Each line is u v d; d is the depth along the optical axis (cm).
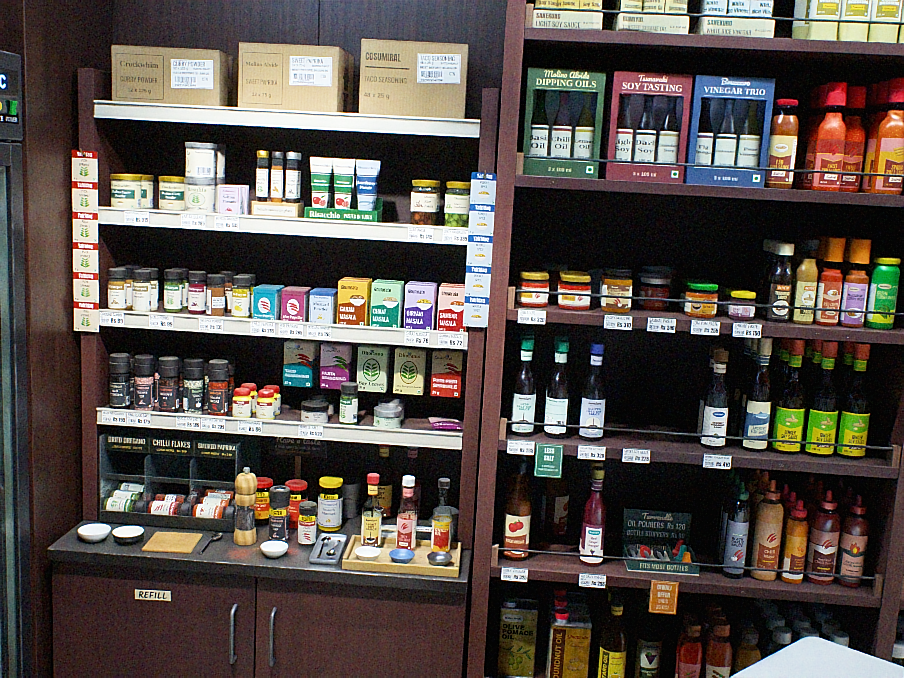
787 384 221.8
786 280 216.0
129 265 250.9
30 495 228.1
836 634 230.7
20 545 220.2
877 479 229.1
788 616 243.9
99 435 247.8
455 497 267.5
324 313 238.1
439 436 239.8
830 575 222.9
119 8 253.7
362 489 269.0
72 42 232.6
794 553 225.7
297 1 250.2
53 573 234.3
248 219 234.3
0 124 200.3
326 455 262.8
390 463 267.2
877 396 232.4
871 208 244.4
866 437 221.7
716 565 224.6
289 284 261.0
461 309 235.4
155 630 234.9
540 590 270.1
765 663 193.2
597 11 206.5
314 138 254.2
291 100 231.6
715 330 214.6
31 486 227.7
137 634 235.4
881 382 230.5
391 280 242.9
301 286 260.9
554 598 248.0
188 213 234.7
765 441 223.2
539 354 259.3
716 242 251.2
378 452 266.9
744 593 224.3
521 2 206.3
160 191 244.8
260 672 234.7
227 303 249.7
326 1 249.6
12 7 209.9
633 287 254.6
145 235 261.7
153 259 262.6
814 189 213.8
